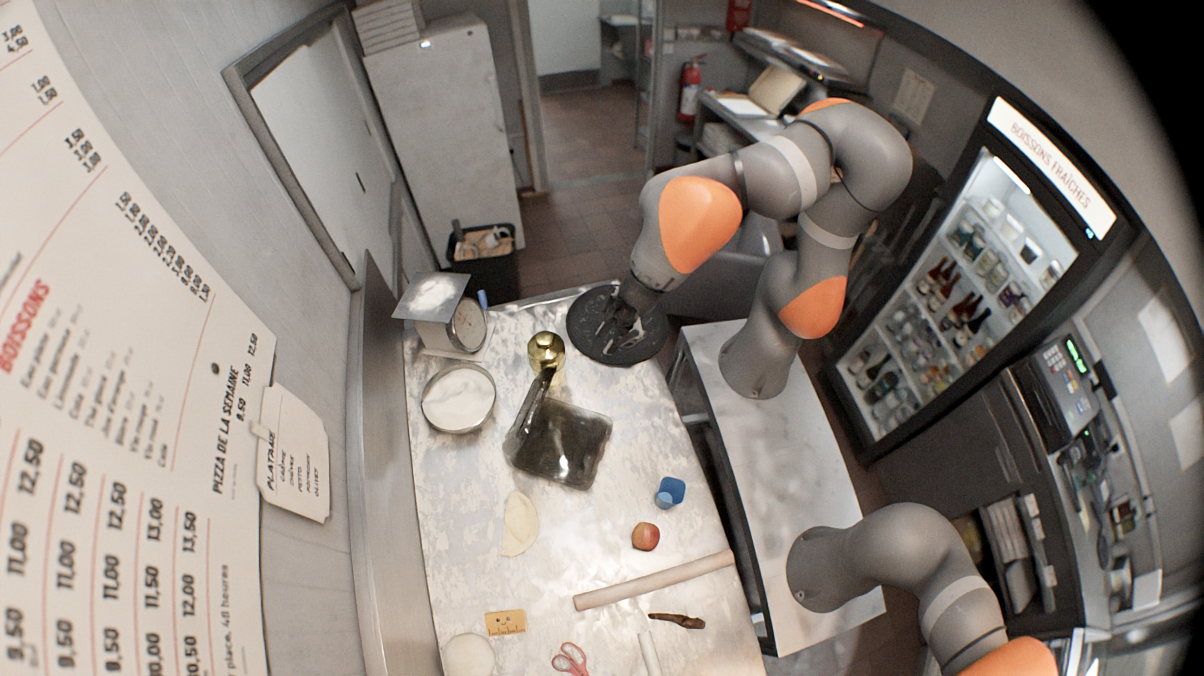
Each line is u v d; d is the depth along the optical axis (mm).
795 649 801
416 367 1264
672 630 854
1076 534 495
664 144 2755
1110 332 417
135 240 299
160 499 309
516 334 1275
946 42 636
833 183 567
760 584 913
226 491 421
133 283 300
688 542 942
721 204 488
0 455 126
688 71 2071
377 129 1587
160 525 300
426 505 1060
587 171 3130
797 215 1985
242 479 460
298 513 559
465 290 2279
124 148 262
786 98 1761
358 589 691
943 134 979
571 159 3249
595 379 1172
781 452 1035
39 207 152
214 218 470
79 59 133
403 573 846
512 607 923
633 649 846
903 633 1365
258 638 391
